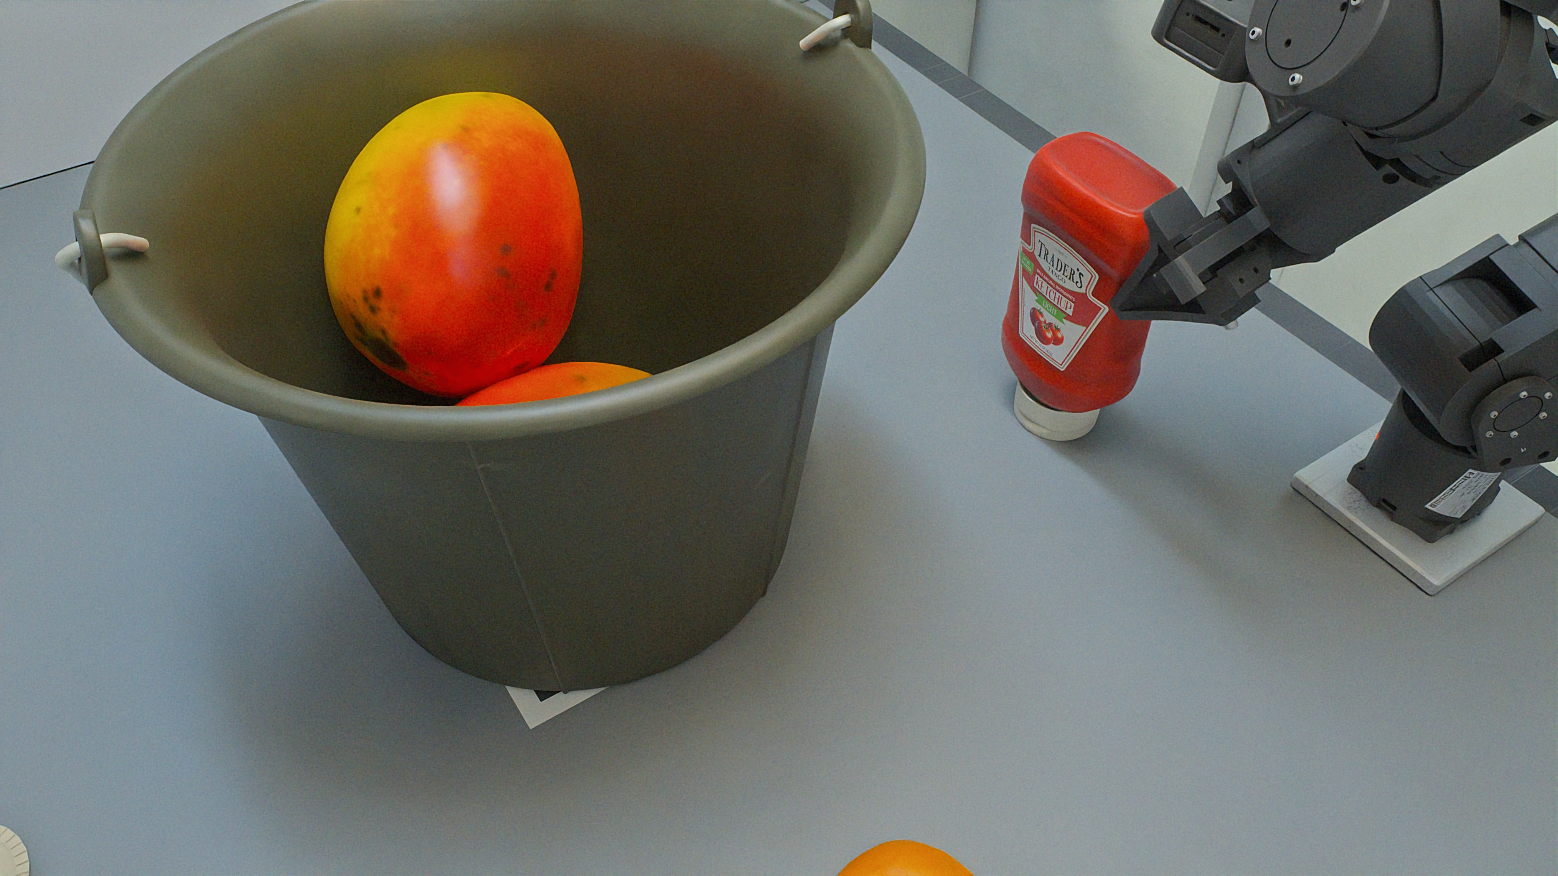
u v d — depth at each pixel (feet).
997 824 1.764
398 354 1.781
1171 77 6.063
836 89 1.761
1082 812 1.777
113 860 1.722
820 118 1.794
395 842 1.741
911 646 1.973
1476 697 1.914
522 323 1.799
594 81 2.016
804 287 1.955
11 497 2.182
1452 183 5.262
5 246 2.678
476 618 1.719
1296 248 1.708
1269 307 2.574
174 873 1.710
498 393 1.806
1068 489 2.207
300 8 1.827
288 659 1.951
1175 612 2.022
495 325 1.766
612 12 1.950
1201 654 1.966
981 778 1.813
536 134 1.855
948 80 3.200
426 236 1.710
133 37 2.787
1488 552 2.080
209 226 1.675
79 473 2.222
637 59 1.980
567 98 2.036
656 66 1.978
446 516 1.497
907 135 1.598
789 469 1.766
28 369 2.410
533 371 1.879
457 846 1.737
